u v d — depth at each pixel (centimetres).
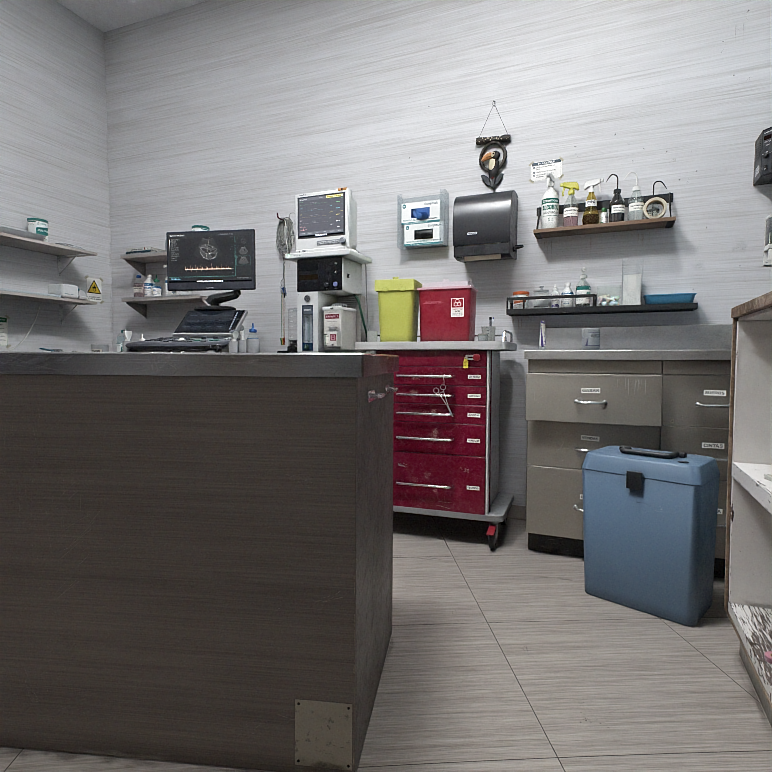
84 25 384.7
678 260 260.7
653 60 261.7
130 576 117.7
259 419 112.2
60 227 369.6
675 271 261.4
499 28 289.0
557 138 279.8
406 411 259.3
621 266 270.4
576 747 123.5
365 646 123.6
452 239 303.5
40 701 121.9
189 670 116.8
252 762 115.8
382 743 124.0
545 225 273.7
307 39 334.1
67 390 117.7
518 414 293.2
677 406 216.9
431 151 306.2
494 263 294.9
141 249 369.7
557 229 268.2
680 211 259.6
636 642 168.9
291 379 110.8
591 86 272.7
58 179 367.9
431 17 303.2
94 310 394.2
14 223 342.1
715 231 254.5
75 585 119.6
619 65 267.5
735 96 249.6
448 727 129.4
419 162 309.3
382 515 148.2
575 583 212.2
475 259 278.4
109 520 117.8
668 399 218.1
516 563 232.2
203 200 370.6
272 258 350.8
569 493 234.4
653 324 266.0
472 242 276.2
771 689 120.6
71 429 118.0
